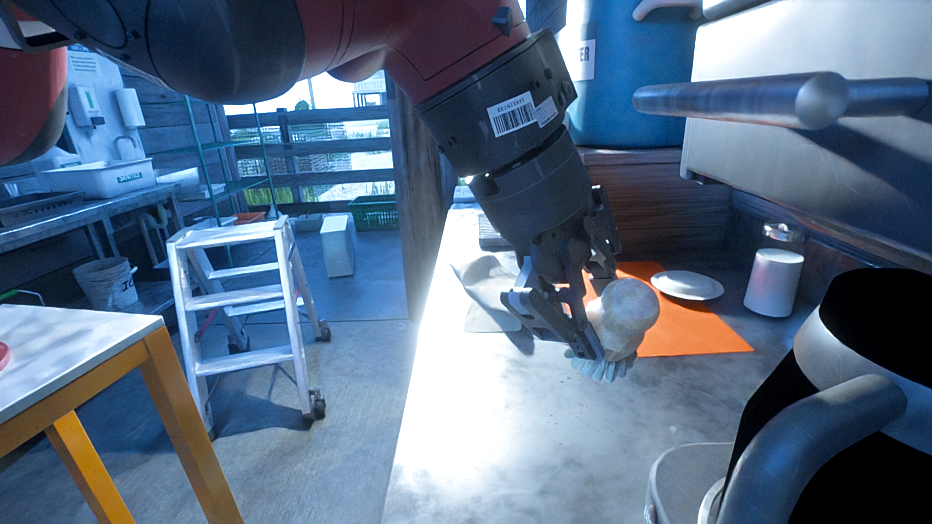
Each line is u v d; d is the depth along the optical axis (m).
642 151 0.729
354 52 0.174
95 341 0.542
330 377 1.891
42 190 1.940
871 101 0.093
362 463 1.419
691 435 0.365
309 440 1.527
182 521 1.220
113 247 2.463
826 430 0.129
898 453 0.143
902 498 0.142
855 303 0.204
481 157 0.230
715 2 0.192
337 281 2.940
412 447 0.369
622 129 0.749
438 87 0.212
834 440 0.128
